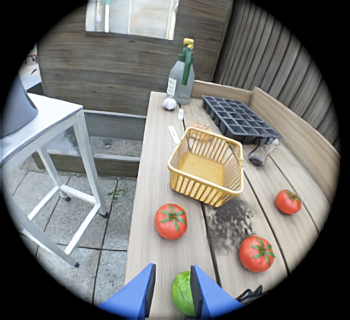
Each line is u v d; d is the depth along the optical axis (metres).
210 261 0.227
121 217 1.099
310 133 0.456
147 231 0.251
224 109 0.611
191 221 0.277
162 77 1.495
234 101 0.740
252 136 0.492
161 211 0.239
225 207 0.311
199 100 0.791
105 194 1.222
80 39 1.214
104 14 2.626
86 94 1.561
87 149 0.650
